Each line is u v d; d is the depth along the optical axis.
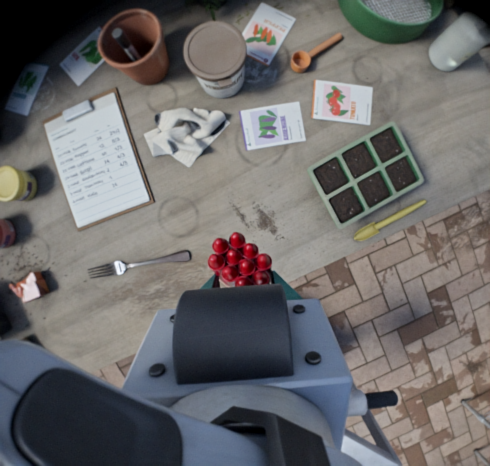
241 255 0.216
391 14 0.503
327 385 0.101
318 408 0.105
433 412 1.617
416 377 1.575
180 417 0.061
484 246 1.464
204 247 0.566
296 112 0.530
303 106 0.530
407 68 0.523
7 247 0.541
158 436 0.054
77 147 0.515
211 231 0.561
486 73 0.528
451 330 1.534
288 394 0.098
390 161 0.499
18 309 0.570
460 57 0.464
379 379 1.563
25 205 0.535
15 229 0.542
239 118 0.529
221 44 0.422
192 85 0.514
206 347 0.100
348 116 0.533
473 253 1.469
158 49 0.417
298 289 1.459
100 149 0.519
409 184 0.516
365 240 0.577
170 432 0.056
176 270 0.571
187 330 0.102
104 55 0.408
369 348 1.530
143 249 0.561
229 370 0.101
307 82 0.522
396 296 1.487
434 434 1.648
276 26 0.498
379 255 1.448
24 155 0.518
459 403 1.617
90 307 0.576
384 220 0.561
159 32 0.405
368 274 1.461
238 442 0.063
